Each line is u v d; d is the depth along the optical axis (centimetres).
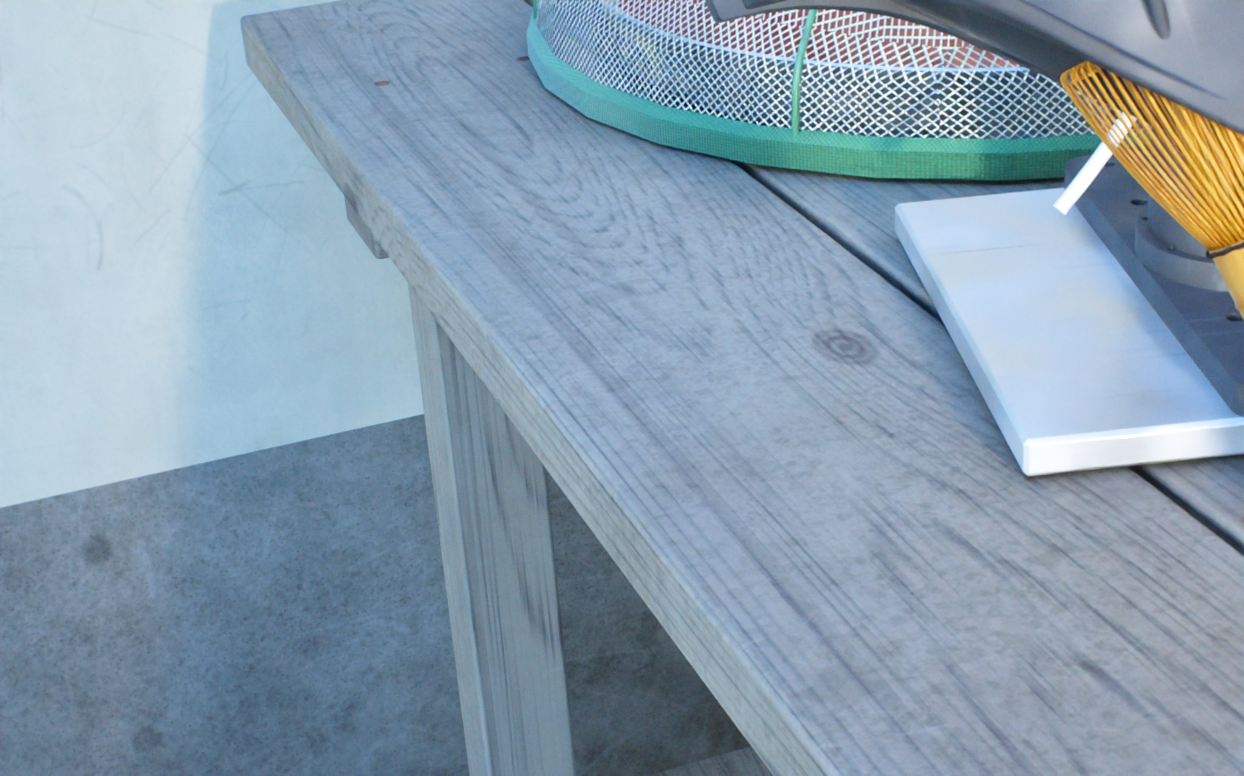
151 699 135.7
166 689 135.8
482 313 74.8
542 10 106.8
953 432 64.3
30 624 130.6
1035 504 60.0
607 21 106.7
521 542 109.5
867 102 83.1
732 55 88.9
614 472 63.4
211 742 138.5
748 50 96.3
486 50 103.4
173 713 136.6
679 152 88.4
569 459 66.4
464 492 107.2
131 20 118.3
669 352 70.8
